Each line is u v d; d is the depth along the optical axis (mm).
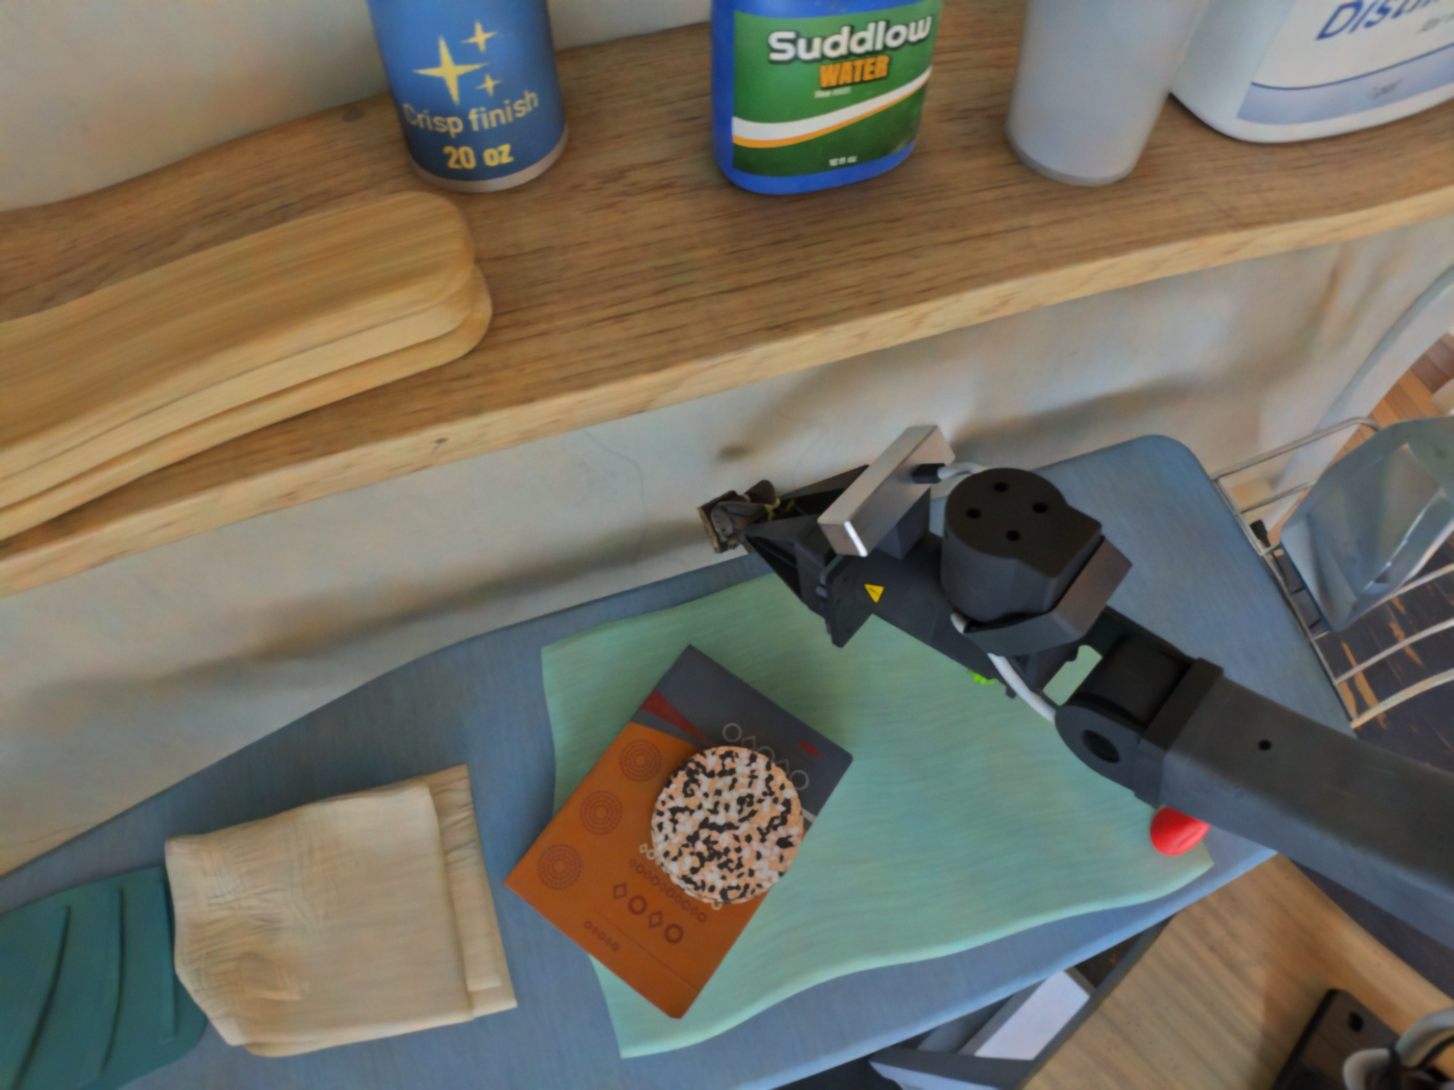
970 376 734
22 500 252
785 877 600
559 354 293
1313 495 678
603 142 351
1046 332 715
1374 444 591
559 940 579
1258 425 1045
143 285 265
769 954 574
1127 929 577
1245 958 630
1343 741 364
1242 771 378
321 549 642
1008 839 611
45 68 311
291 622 711
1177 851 581
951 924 582
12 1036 537
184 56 321
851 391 695
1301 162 356
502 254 318
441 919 581
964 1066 787
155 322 255
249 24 322
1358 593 646
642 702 664
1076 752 468
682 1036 547
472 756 644
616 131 354
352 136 357
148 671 698
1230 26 321
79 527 259
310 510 601
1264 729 388
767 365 304
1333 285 808
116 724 753
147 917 569
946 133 354
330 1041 536
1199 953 635
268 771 636
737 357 295
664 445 673
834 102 298
